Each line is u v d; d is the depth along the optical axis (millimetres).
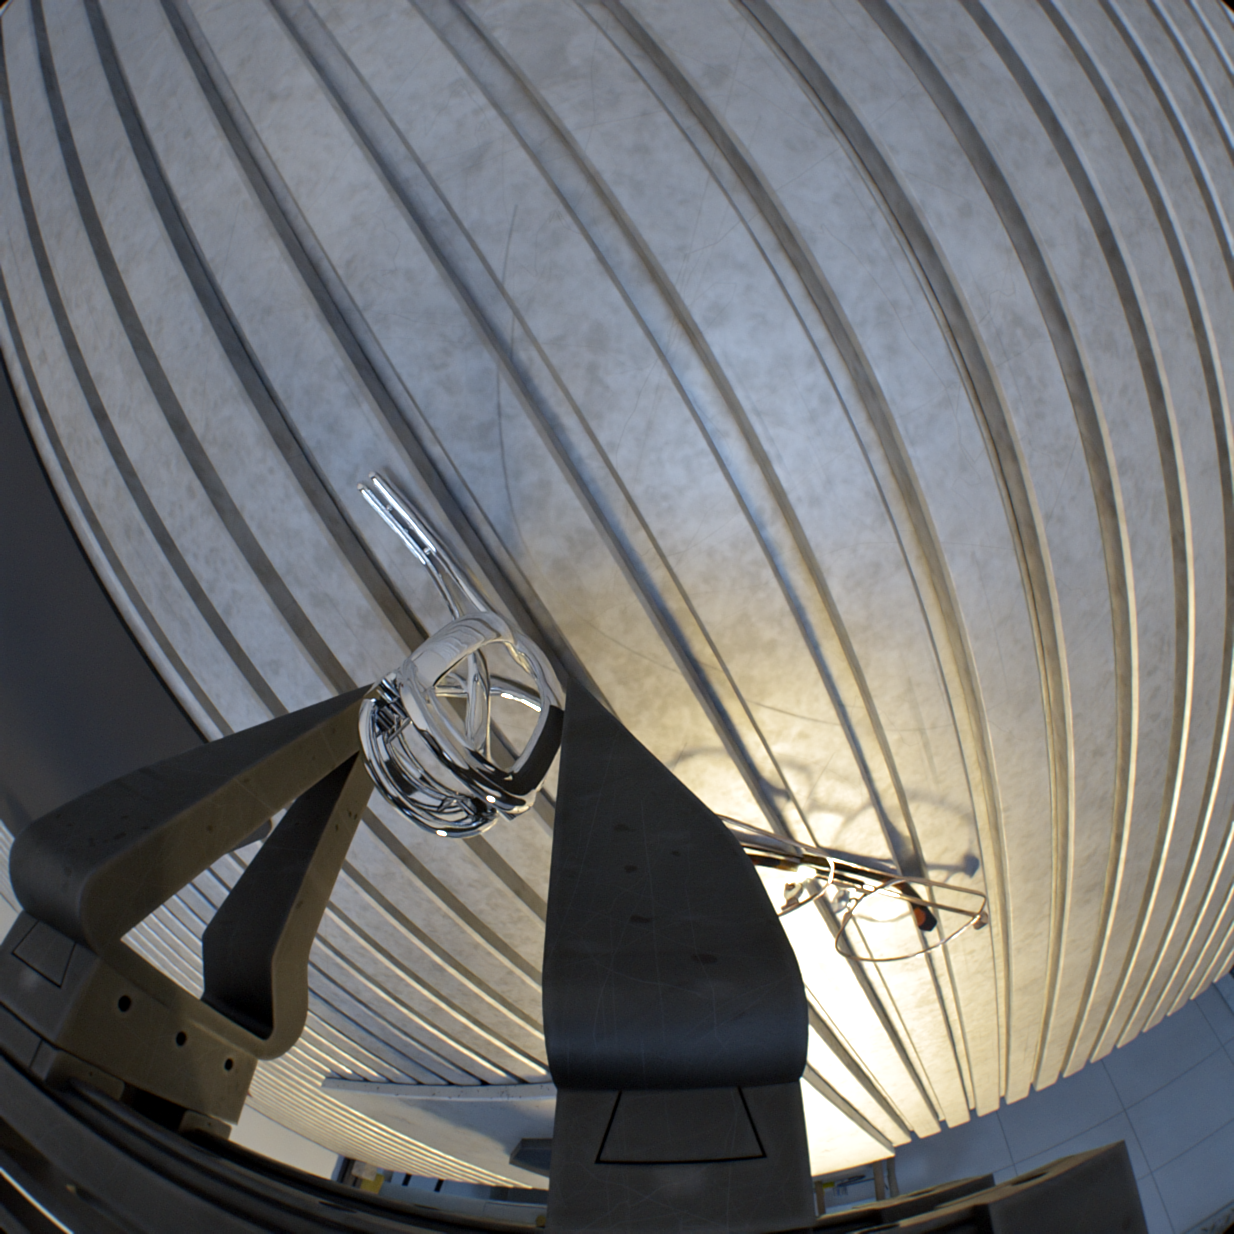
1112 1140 654
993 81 69
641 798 59
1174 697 136
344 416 115
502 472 118
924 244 94
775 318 101
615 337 106
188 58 72
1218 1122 433
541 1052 228
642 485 118
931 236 90
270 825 171
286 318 106
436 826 84
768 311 101
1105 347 92
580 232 97
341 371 111
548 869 166
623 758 69
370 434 116
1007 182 81
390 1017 229
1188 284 81
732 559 123
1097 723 133
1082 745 136
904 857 172
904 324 99
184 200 91
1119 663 133
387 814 162
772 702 136
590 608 130
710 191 91
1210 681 123
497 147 89
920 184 85
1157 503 105
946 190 84
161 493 125
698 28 74
